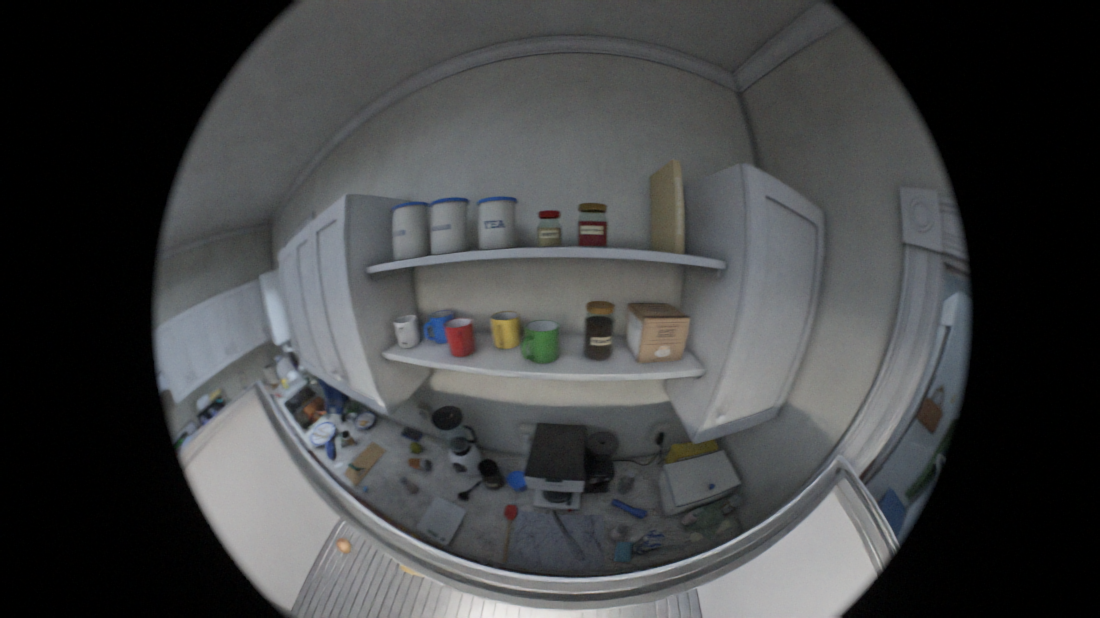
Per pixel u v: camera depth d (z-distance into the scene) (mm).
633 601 55
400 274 631
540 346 527
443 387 856
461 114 501
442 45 238
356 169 548
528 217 627
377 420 968
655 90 429
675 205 402
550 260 664
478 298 716
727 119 418
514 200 488
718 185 371
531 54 386
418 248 528
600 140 531
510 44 331
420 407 887
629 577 88
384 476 608
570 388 801
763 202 270
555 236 473
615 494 720
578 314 711
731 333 386
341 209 322
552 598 71
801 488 174
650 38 255
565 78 443
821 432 207
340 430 740
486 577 85
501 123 520
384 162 552
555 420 859
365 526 85
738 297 361
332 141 425
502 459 923
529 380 802
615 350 612
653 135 504
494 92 469
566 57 397
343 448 629
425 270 696
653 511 593
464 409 886
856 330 151
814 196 245
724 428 451
